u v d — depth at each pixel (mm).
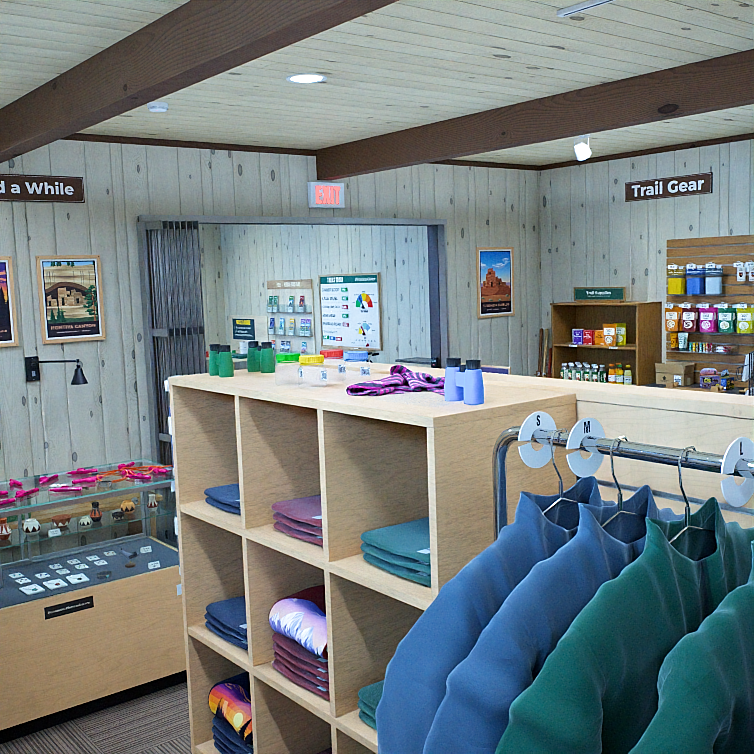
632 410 1759
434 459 1624
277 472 2259
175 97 4641
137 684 3853
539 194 8304
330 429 1913
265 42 2787
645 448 1247
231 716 2412
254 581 2239
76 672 3680
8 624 3497
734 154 6786
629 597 1119
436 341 7694
